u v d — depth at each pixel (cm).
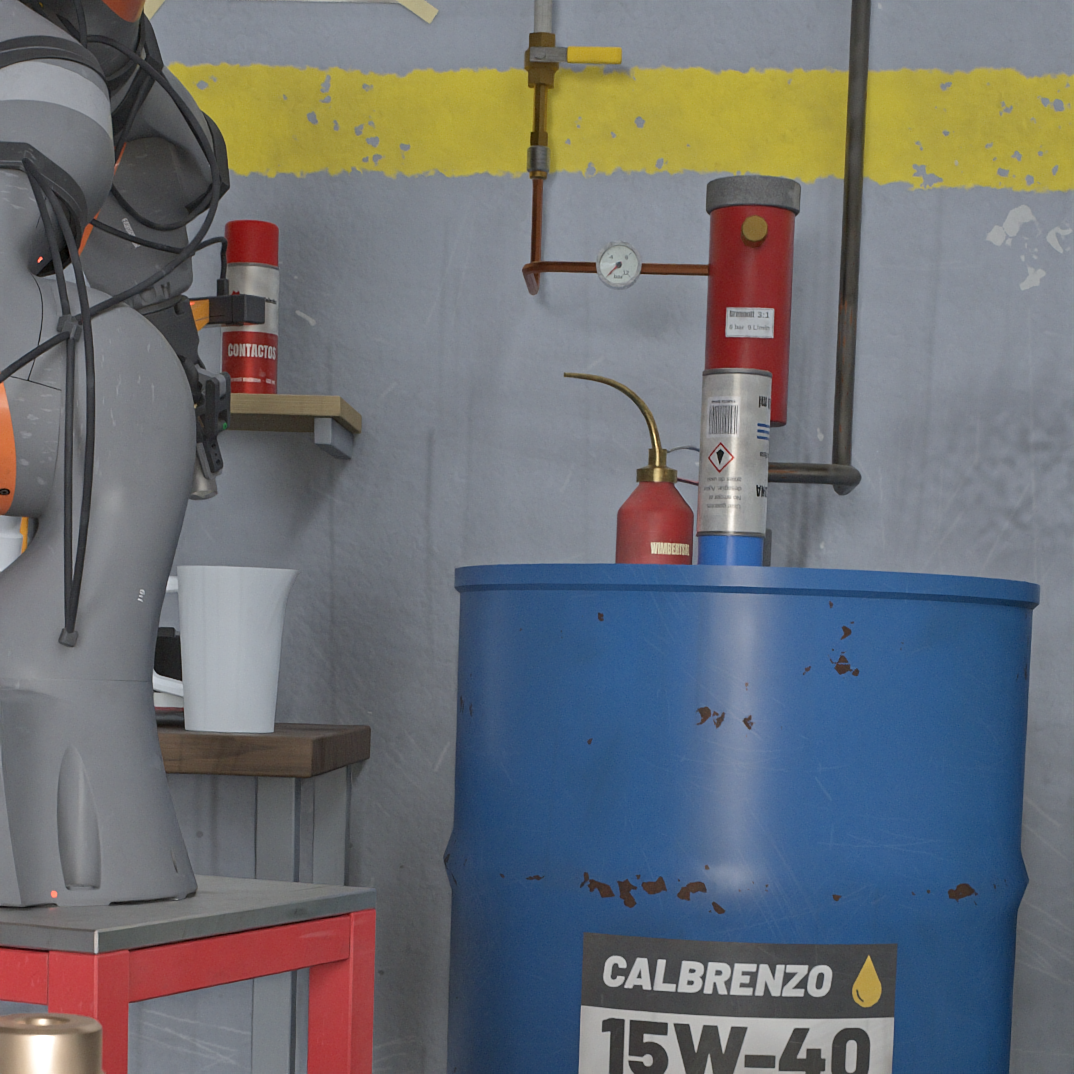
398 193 278.4
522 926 225.3
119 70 200.5
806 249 276.6
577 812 220.1
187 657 241.7
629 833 217.6
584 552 281.3
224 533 283.3
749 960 216.0
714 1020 216.8
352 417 272.2
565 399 279.7
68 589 168.1
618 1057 219.6
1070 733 280.4
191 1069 289.8
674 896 215.8
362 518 282.3
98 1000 154.7
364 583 283.0
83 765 170.2
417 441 281.1
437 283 279.2
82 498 162.0
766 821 214.9
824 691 214.2
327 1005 186.5
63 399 167.7
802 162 275.7
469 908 233.7
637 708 216.3
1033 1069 284.5
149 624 175.1
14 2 179.1
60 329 167.5
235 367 269.4
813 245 276.5
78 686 170.2
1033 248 275.3
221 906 171.0
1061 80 273.3
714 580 212.6
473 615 232.1
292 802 238.7
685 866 215.8
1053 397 276.8
